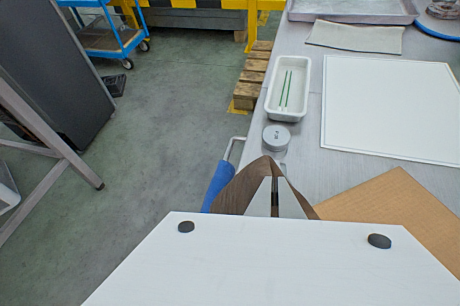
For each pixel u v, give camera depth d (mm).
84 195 1396
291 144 404
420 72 495
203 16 2303
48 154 1192
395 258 63
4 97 848
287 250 68
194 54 2335
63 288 1086
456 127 396
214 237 76
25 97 1209
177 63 2253
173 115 1785
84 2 1755
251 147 407
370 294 52
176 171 1454
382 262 61
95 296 54
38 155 1630
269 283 56
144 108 1864
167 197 1344
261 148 393
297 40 626
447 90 454
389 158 371
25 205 992
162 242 74
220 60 2228
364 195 331
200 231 80
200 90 1956
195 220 88
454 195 325
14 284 1113
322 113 441
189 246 72
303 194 343
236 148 1533
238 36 2367
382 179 344
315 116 442
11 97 869
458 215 308
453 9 639
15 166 1582
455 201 320
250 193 227
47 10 1206
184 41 2525
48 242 1230
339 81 497
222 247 71
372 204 321
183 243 73
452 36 562
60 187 1445
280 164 318
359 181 350
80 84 1467
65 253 1187
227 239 75
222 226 83
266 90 502
